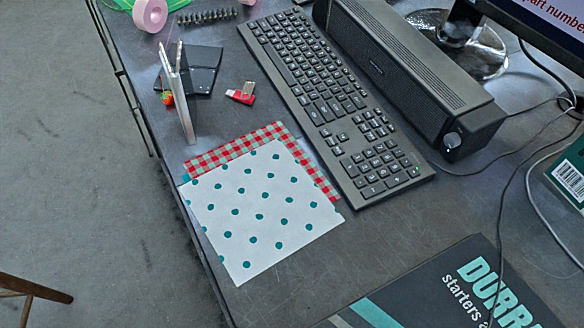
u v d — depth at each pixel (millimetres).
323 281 500
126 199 1705
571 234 542
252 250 519
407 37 644
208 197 561
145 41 754
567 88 683
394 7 828
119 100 2028
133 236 1610
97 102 2018
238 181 577
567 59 583
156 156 1834
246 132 633
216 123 643
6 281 1147
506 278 502
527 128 647
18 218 1647
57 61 2184
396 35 647
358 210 550
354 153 596
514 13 623
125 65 716
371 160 584
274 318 474
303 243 527
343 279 502
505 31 788
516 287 496
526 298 488
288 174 585
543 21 595
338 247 526
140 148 1859
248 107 664
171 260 1555
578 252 527
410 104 625
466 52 727
